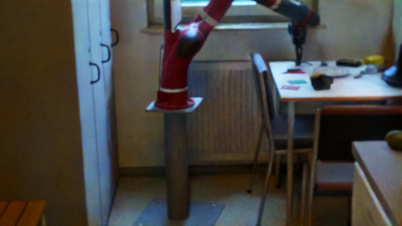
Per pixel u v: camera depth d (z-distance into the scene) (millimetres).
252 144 4450
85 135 3247
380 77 3867
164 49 3722
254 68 4058
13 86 3076
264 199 3839
